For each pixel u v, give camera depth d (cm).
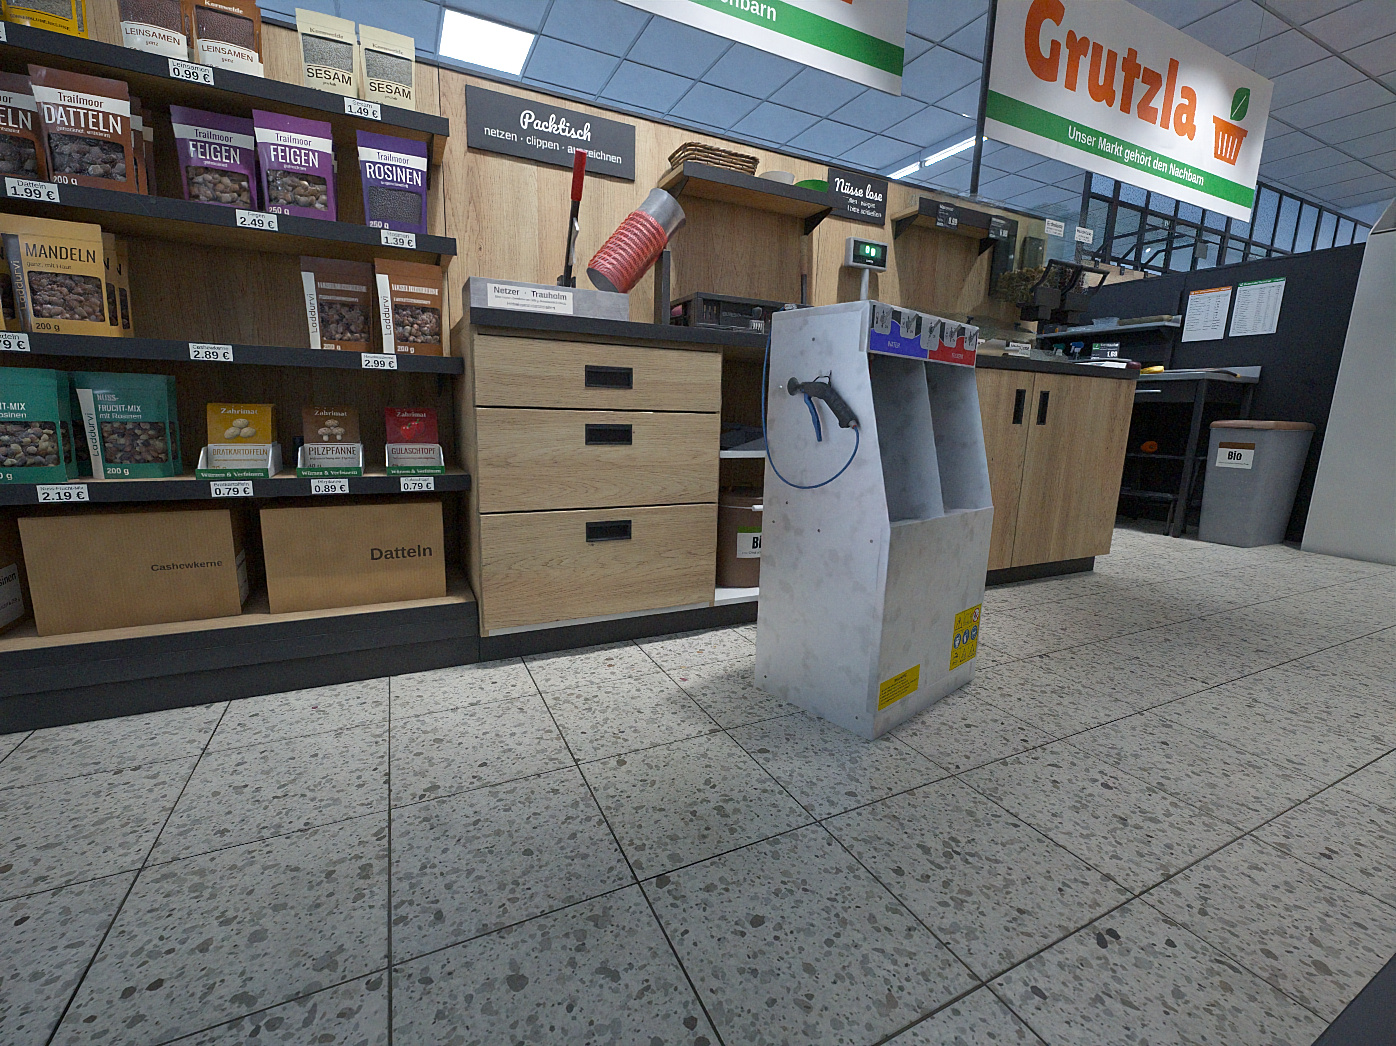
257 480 124.6
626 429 150.7
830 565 121.0
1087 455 233.4
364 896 77.8
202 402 147.9
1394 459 280.7
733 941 72.6
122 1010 62.5
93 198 112.5
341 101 130.2
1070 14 253.5
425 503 142.9
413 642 139.9
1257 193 537.9
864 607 116.1
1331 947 74.0
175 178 138.7
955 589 132.3
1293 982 69.2
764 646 136.9
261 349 124.3
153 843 86.1
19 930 71.5
